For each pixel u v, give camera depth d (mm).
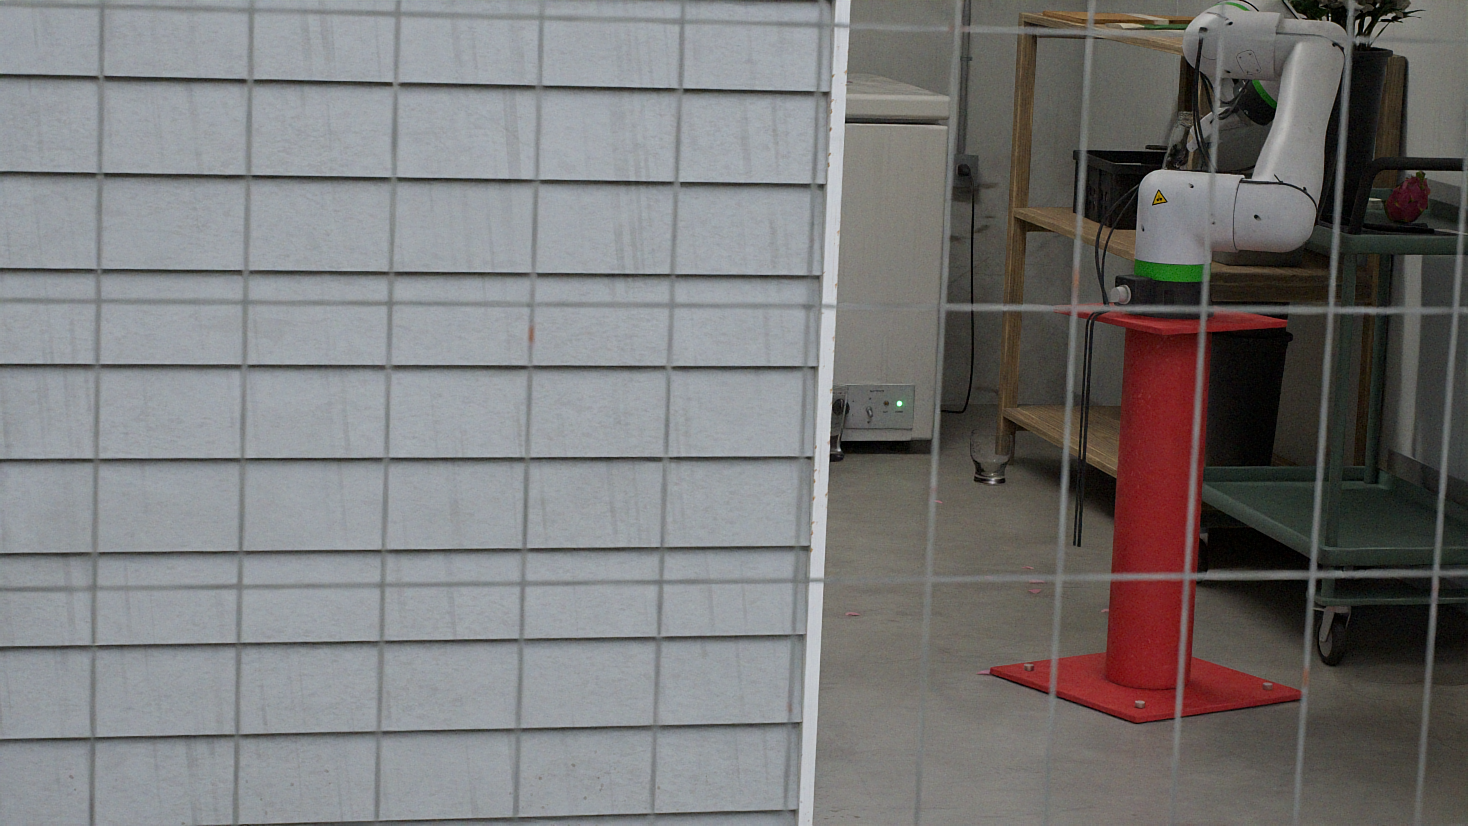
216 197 4447
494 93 4509
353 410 4528
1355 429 7963
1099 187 8490
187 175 4438
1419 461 7644
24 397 4431
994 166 9665
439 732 4631
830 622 7109
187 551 4515
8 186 4387
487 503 4589
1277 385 7899
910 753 6156
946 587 7470
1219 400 7896
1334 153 6627
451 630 4599
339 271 4502
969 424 9441
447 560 4594
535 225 1291
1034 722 6399
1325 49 6660
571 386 4593
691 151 4573
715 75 4561
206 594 4523
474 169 4508
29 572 4470
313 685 4575
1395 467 7756
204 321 4465
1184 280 6498
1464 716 6570
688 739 4710
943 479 8659
